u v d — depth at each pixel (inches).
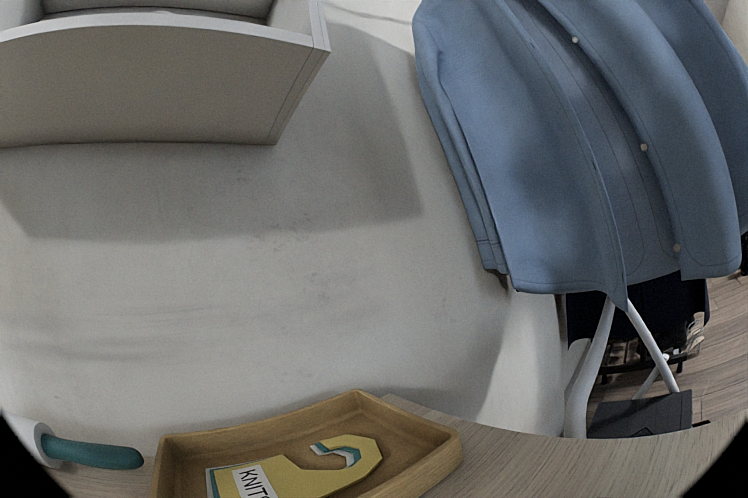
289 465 4.42
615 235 8.24
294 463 4.79
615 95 10.22
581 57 11.52
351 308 11.72
